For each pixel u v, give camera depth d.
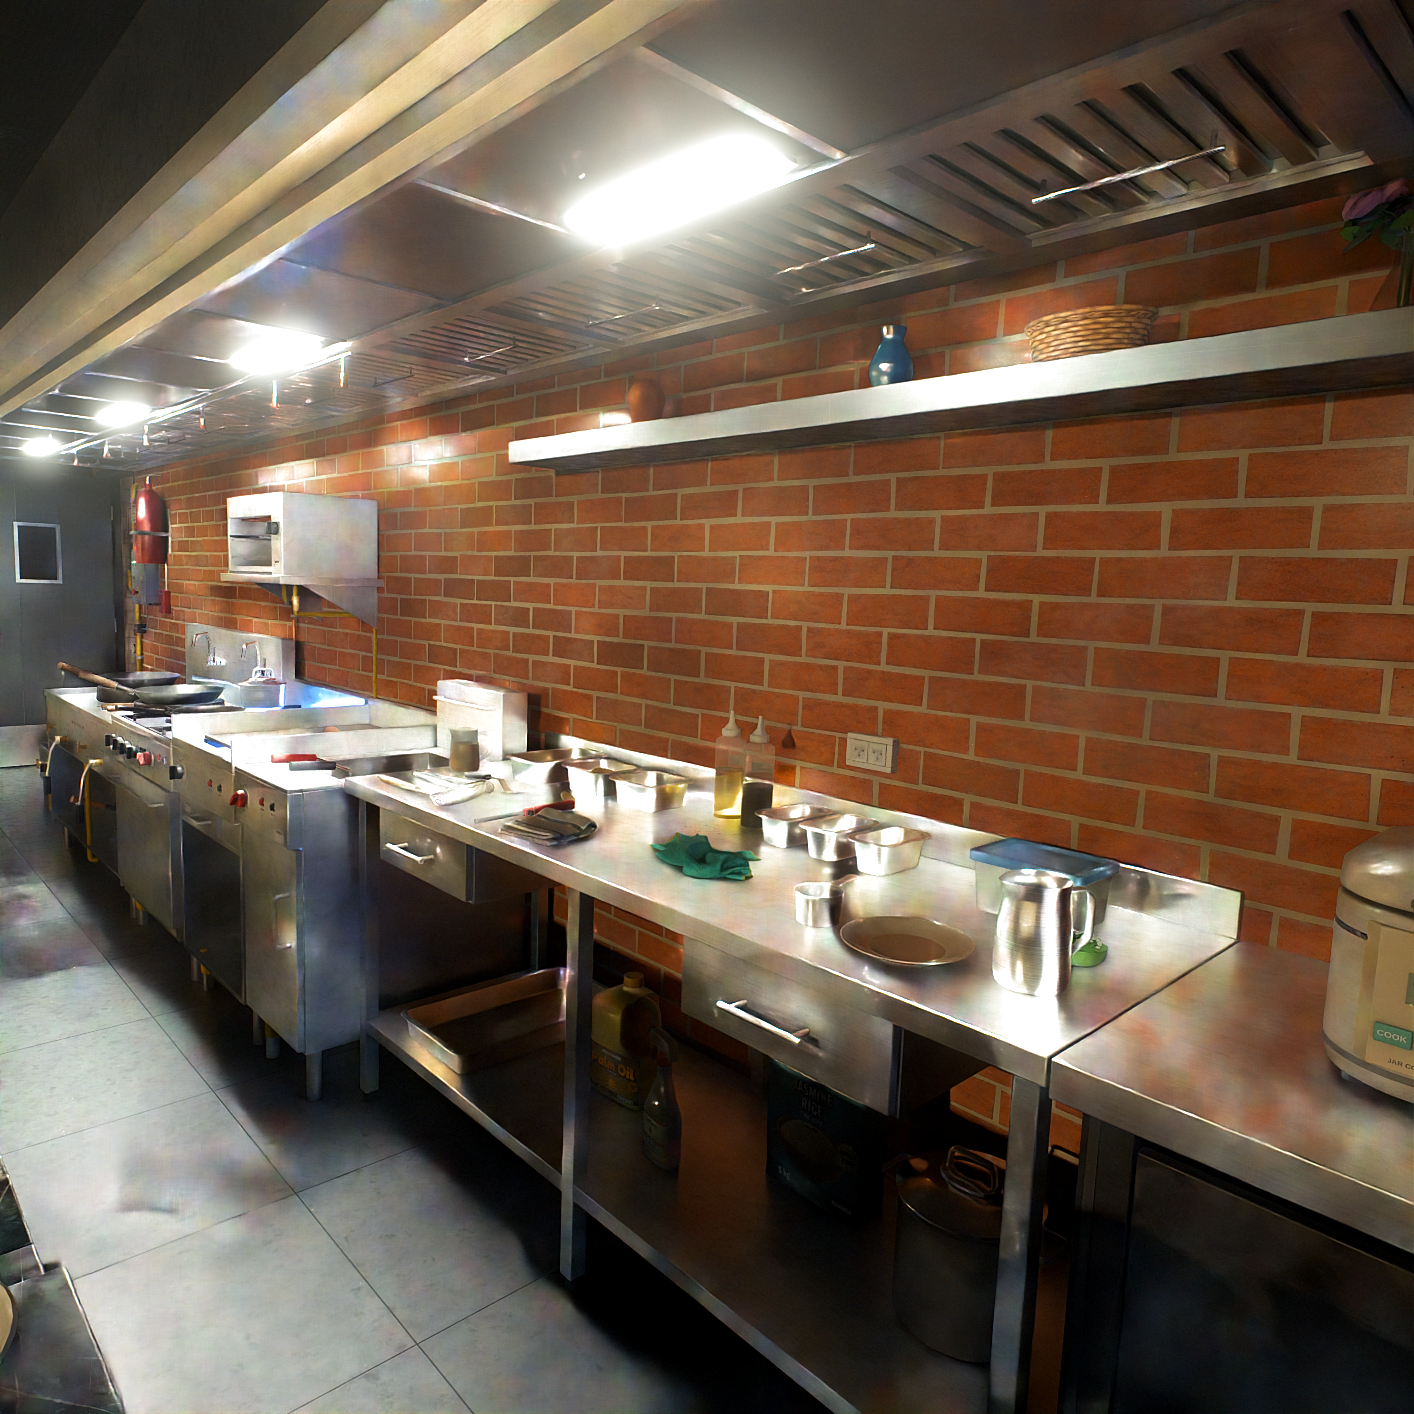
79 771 4.998
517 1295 1.974
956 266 1.803
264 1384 1.734
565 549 2.890
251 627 4.869
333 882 2.615
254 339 2.630
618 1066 2.247
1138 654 1.683
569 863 1.870
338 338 2.577
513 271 1.968
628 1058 2.224
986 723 1.905
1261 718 1.549
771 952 1.472
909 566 2.015
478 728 3.020
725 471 2.388
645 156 1.418
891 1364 1.526
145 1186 2.276
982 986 1.353
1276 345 1.337
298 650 4.434
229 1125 2.539
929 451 1.966
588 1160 2.035
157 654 6.123
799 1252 1.777
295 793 2.520
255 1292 1.955
